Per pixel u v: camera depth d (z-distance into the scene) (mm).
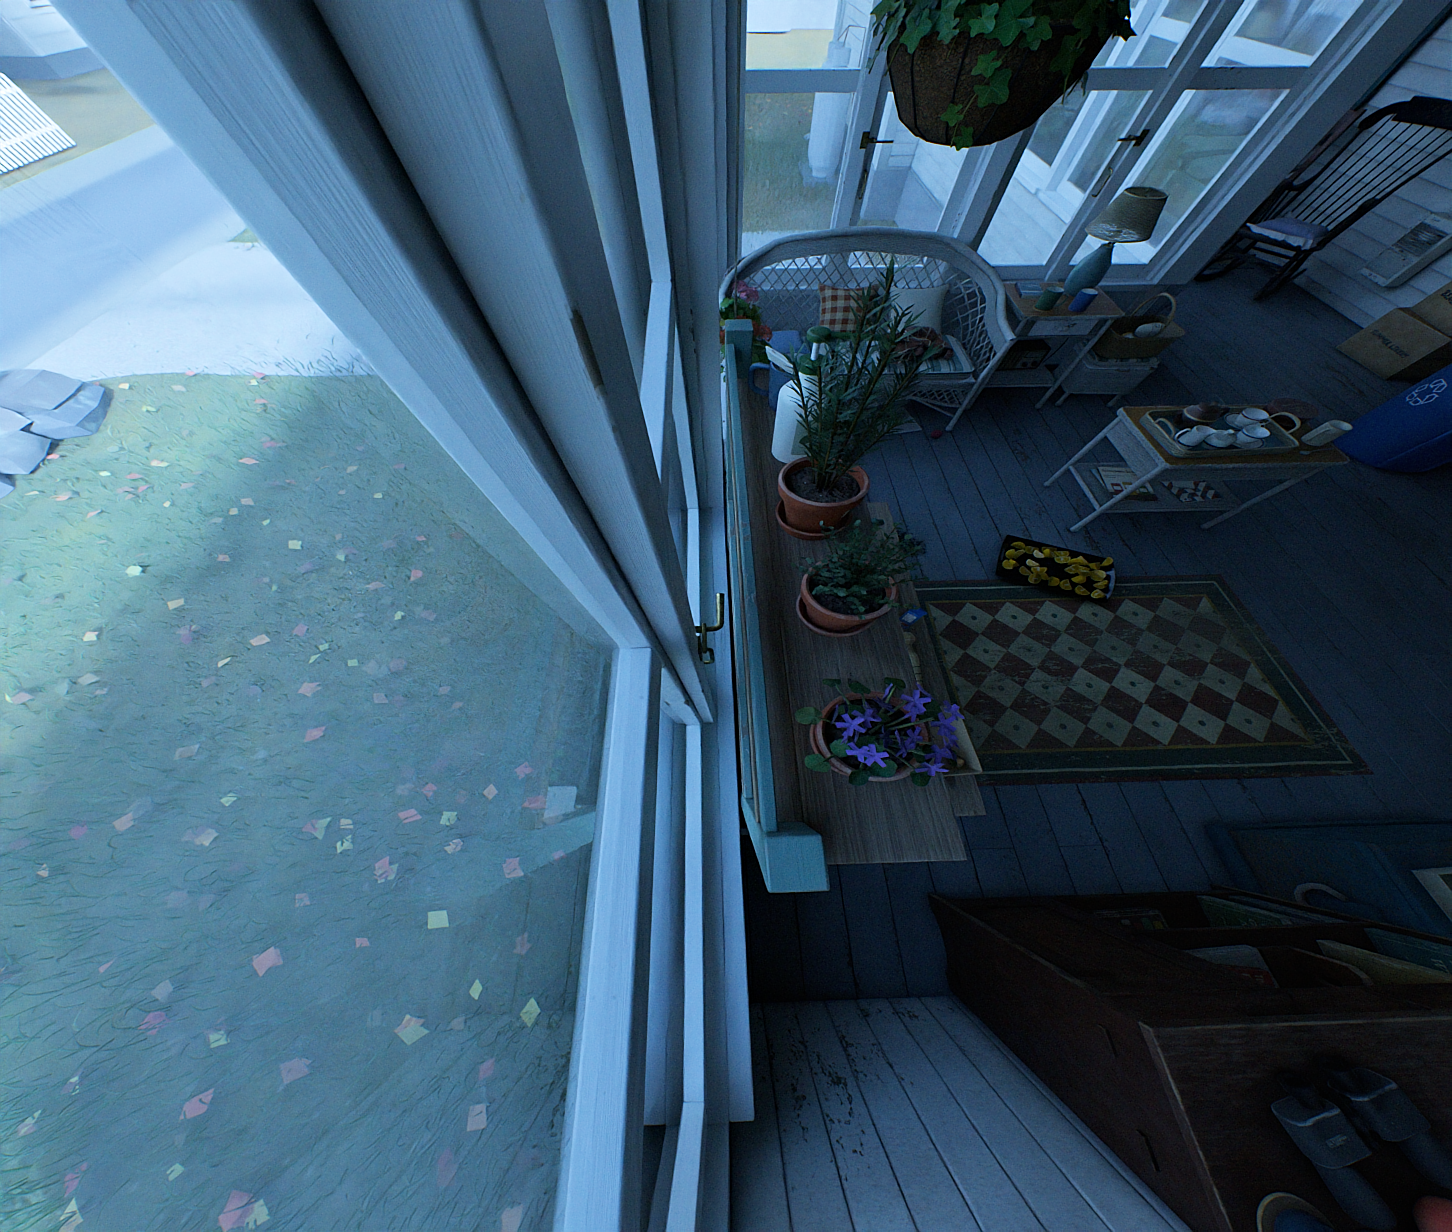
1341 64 1688
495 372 132
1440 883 1044
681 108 617
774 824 367
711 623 1301
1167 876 1456
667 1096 484
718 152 1859
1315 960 988
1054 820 1544
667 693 624
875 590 485
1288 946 1044
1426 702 1768
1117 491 2107
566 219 114
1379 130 3155
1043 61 529
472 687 2274
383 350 118
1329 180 3421
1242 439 1747
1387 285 3086
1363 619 1969
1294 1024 649
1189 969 872
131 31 67
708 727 1139
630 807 330
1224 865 1471
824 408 401
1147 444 1795
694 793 987
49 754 2190
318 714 2243
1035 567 2076
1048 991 889
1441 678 1822
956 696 1779
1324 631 1937
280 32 69
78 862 1895
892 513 2304
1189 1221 624
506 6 83
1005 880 1450
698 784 997
